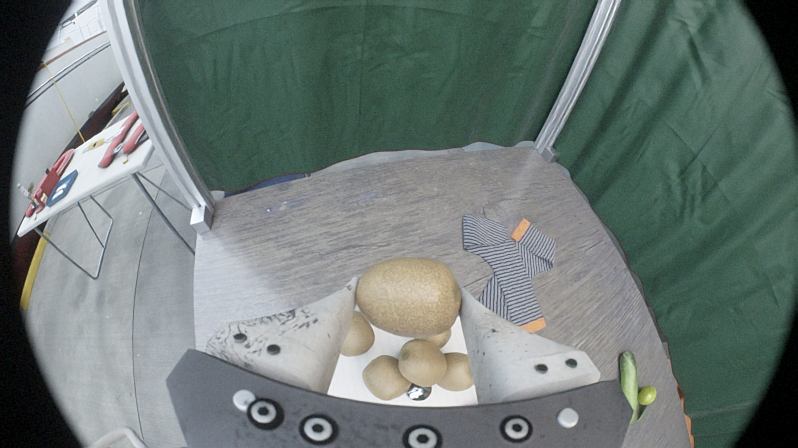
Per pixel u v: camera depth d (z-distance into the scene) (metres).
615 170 0.486
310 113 0.399
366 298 0.107
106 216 0.992
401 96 0.464
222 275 0.347
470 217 0.475
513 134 0.633
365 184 0.511
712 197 0.227
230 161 0.395
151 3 0.108
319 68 0.341
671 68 0.242
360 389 0.225
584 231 0.524
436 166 0.571
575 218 0.545
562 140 0.626
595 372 0.054
